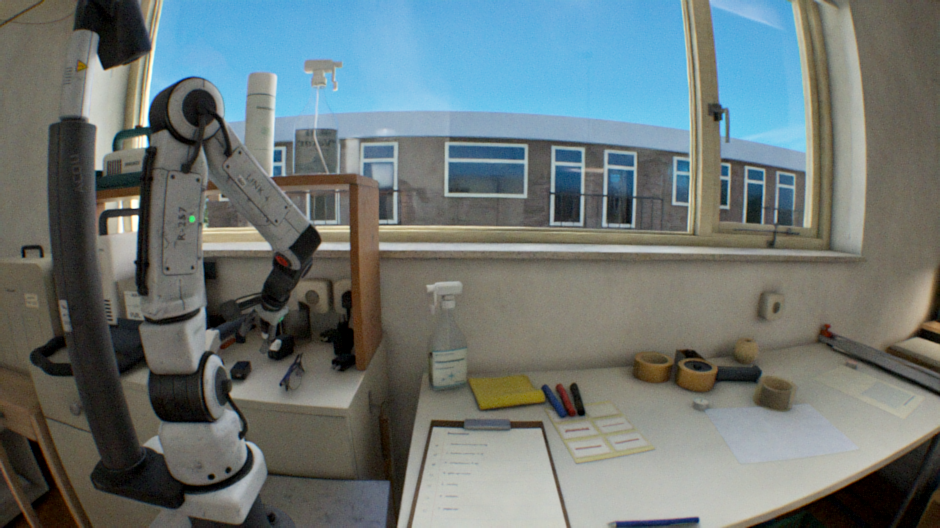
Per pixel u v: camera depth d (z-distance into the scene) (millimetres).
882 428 507
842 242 1144
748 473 497
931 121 993
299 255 448
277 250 443
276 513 439
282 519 430
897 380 677
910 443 430
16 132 789
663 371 872
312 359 770
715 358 1005
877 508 877
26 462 805
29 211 843
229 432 339
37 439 545
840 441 512
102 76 842
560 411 738
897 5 900
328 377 690
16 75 750
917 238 1070
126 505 603
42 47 750
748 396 758
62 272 240
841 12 948
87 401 259
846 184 1106
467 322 990
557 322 1004
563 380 920
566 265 982
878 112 971
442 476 554
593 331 1015
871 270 1066
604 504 483
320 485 571
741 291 1029
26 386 597
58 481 565
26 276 610
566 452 622
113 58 268
